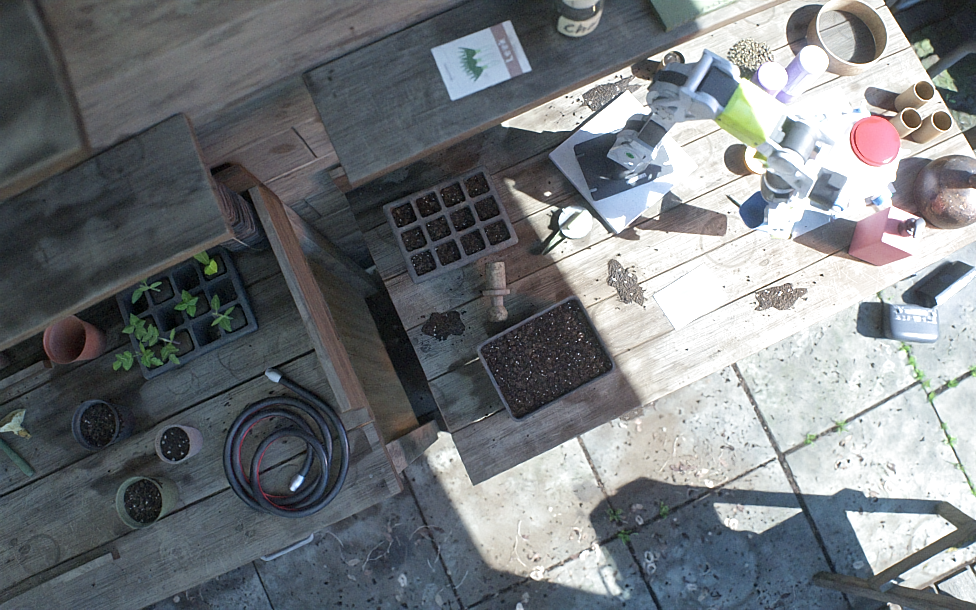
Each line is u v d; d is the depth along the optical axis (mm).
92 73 706
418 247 1256
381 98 901
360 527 1998
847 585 1814
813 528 1999
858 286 1290
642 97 1345
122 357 1061
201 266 1150
